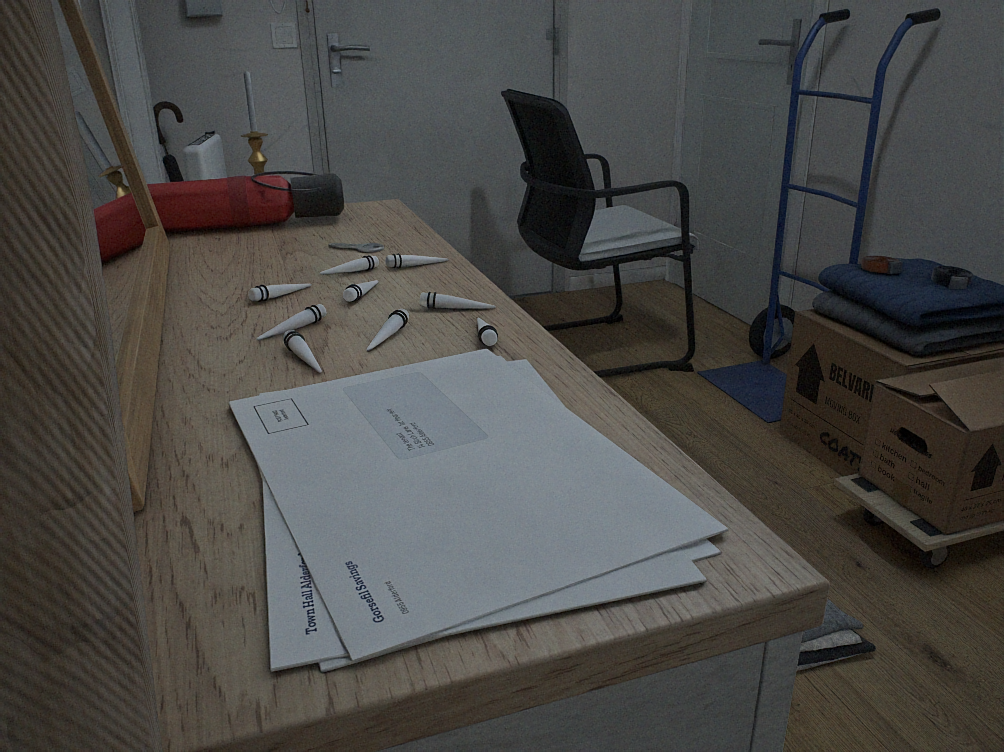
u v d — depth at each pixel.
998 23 2.063
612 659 0.292
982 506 1.760
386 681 0.273
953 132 2.241
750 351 3.032
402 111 3.194
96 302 0.109
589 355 3.025
